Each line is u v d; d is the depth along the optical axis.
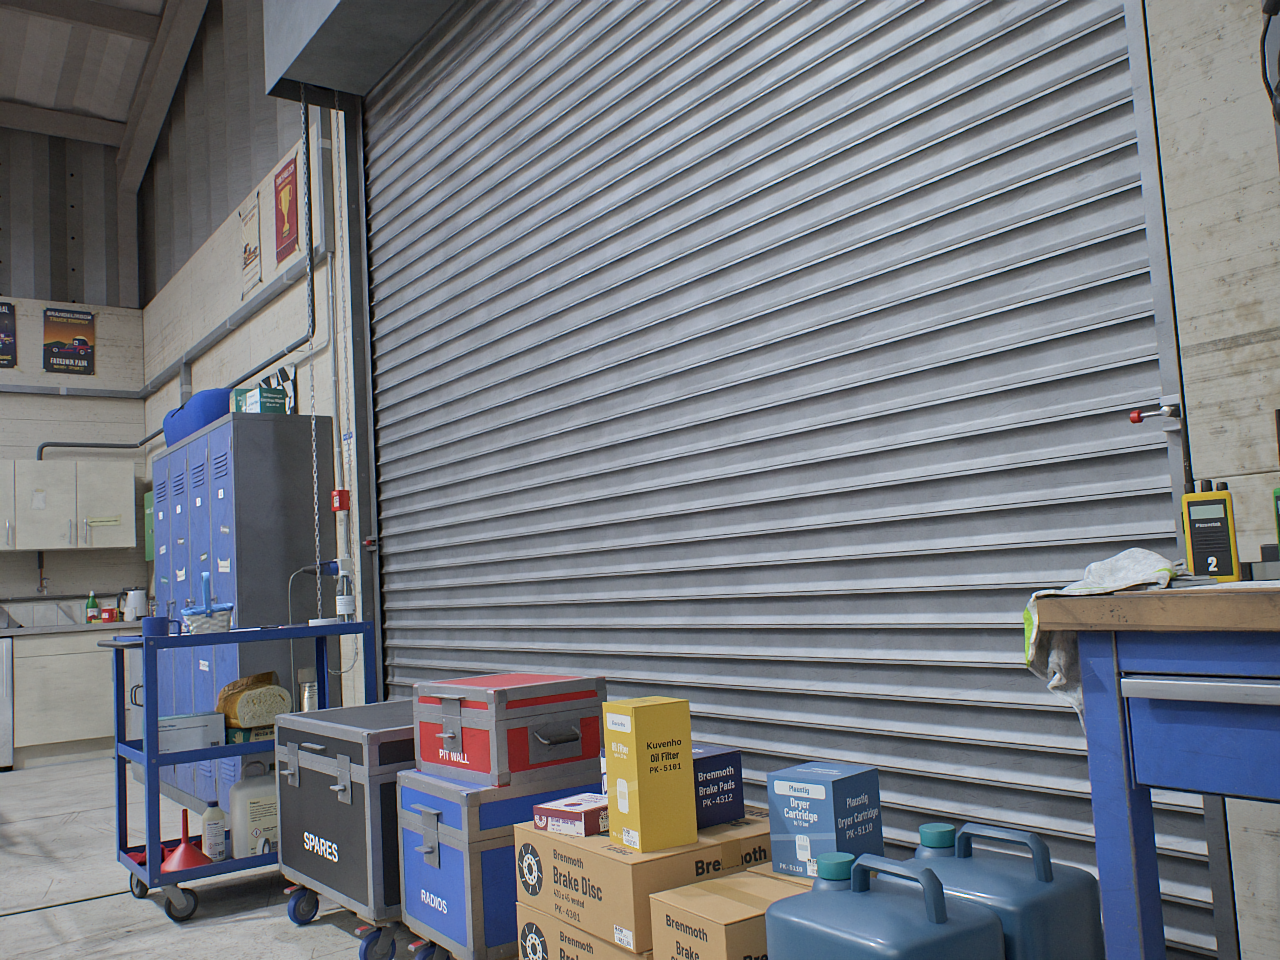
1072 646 1.361
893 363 2.392
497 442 3.857
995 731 2.176
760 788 2.736
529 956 2.269
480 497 3.931
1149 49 1.845
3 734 6.856
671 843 2.055
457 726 2.607
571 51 3.466
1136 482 1.937
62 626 7.093
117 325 8.039
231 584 4.674
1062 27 2.060
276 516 4.742
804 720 2.602
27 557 7.544
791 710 2.649
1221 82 1.737
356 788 2.853
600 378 3.327
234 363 6.213
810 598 2.591
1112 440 1.975
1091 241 1.996
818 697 2.569
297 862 3.203
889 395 2.401
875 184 2.435
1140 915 1.251
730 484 2.834
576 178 3.415
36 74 7.442
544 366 3.578
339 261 4.880
